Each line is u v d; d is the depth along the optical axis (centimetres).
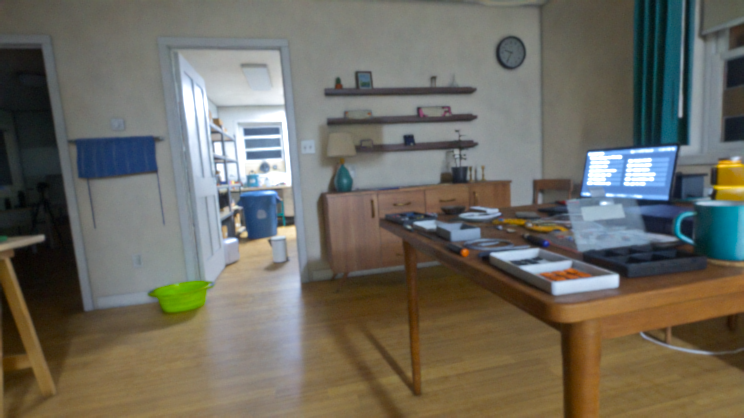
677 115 218.3
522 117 342.5
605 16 270.0
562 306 46.7
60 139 258.3
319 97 297.9
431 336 194.7
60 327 243.1
